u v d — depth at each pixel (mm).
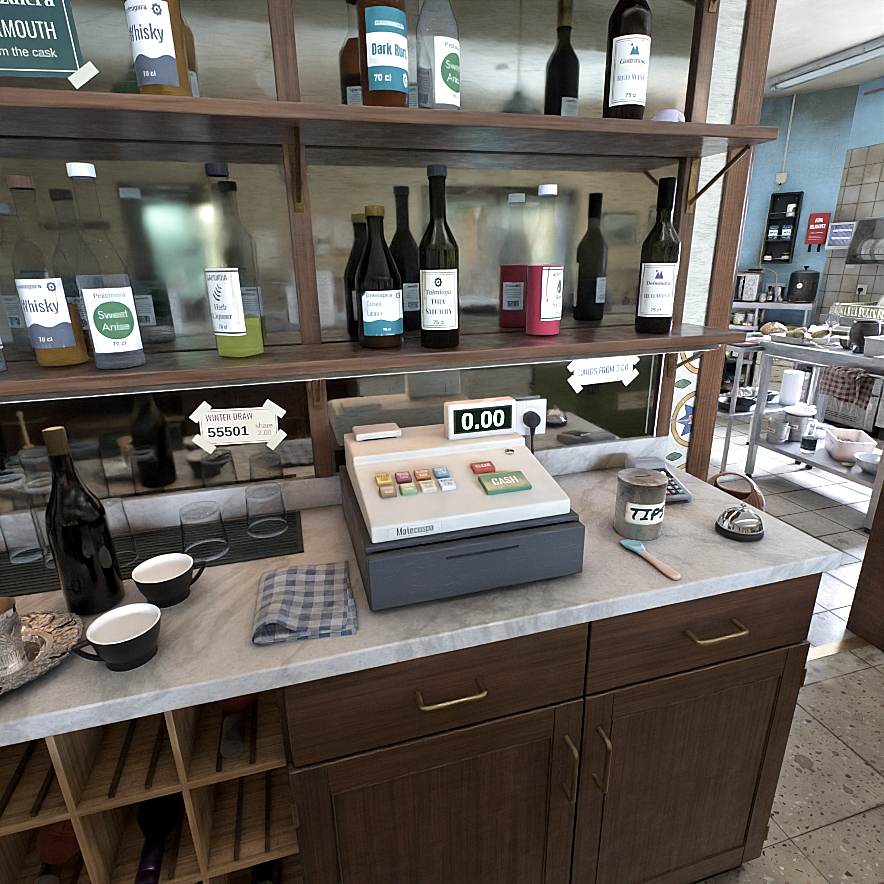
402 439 1074
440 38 908
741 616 1000
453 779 923
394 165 1062
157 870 832
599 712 970
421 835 943
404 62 876
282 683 752
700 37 1138
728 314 1378
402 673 827
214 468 1142
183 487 1136
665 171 1219
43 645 785
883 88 4462
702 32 1135
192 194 985
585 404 1343
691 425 1466
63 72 884
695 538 1055
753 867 1337
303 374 931
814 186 5053
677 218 1257
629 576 936
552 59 1083
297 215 1029
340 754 841
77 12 868
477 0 1016
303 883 931
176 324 1041
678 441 1470
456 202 1115
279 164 1008
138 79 829
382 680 821
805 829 1423
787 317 5448
